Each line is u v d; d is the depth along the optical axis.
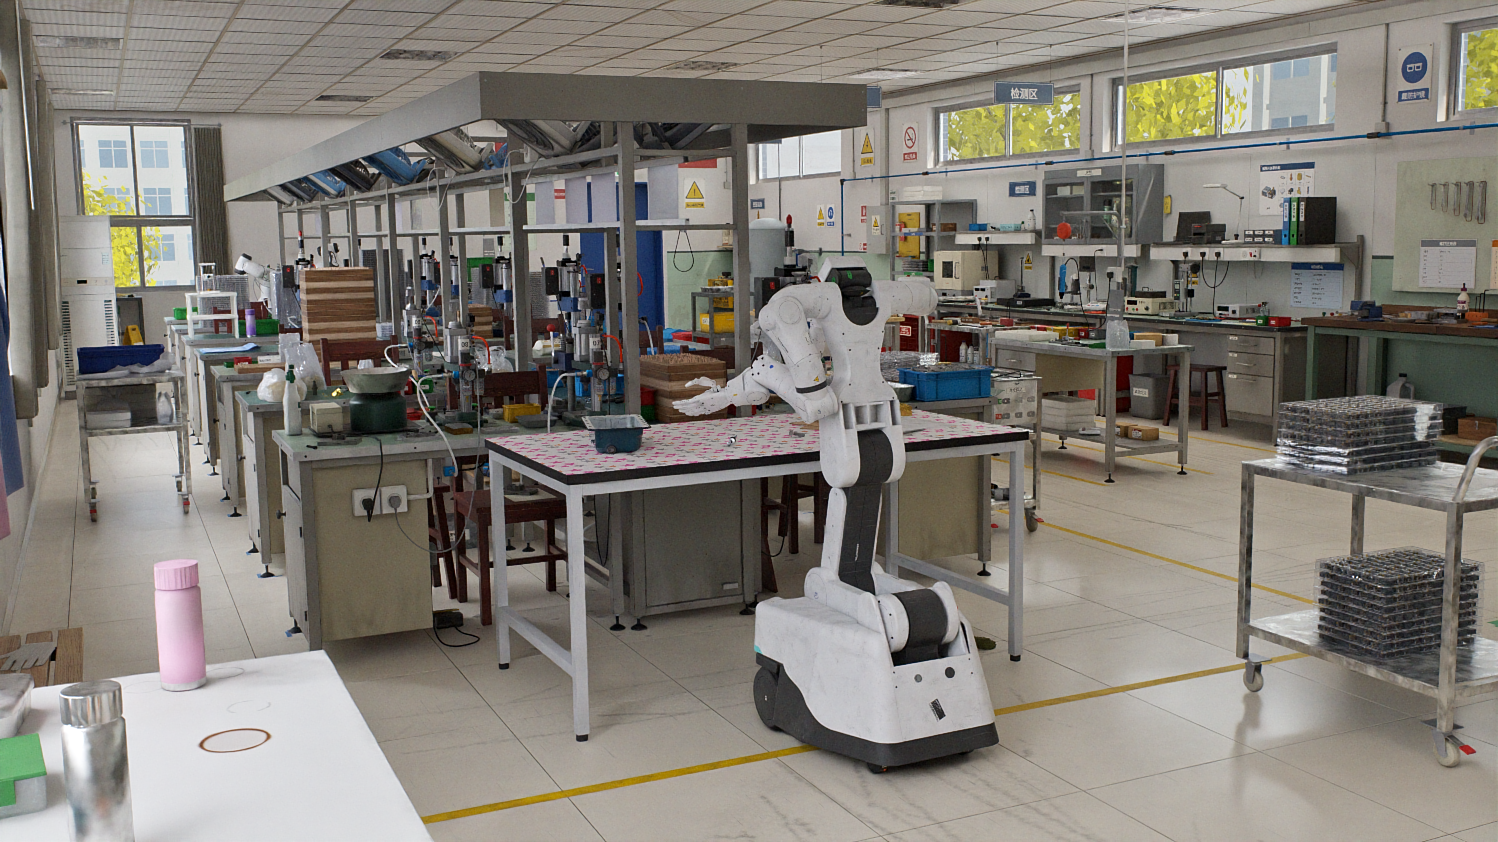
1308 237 9.300
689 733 4.062
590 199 17.539
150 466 9.077
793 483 6.266
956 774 3.723
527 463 4.213
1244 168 10.161
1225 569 5.894
